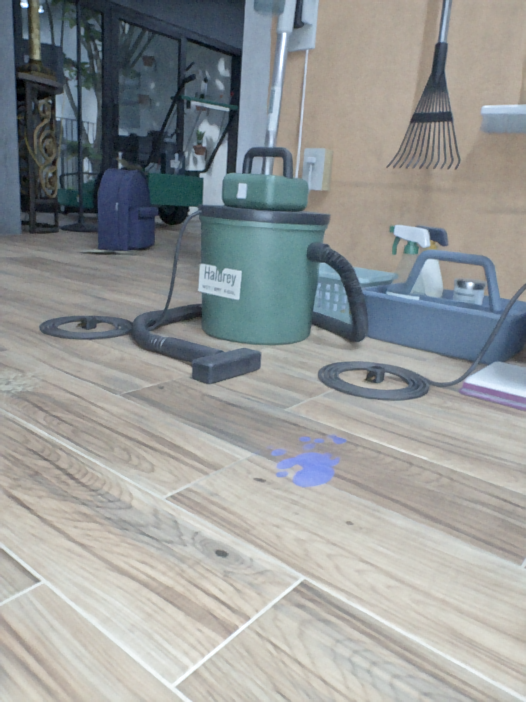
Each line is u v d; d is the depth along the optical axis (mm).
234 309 1212
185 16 6176
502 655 417
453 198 1483
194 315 1432
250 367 1025
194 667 388
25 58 3517
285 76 1742
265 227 1145
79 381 925
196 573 482
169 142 4558
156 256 2677
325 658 402
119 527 539
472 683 390
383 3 1516
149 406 841
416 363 1176
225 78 7272
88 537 520
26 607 430
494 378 999
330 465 696
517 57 1337
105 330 1257
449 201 1491
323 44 1645
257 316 1206
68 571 473
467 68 1410
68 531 527
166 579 472
